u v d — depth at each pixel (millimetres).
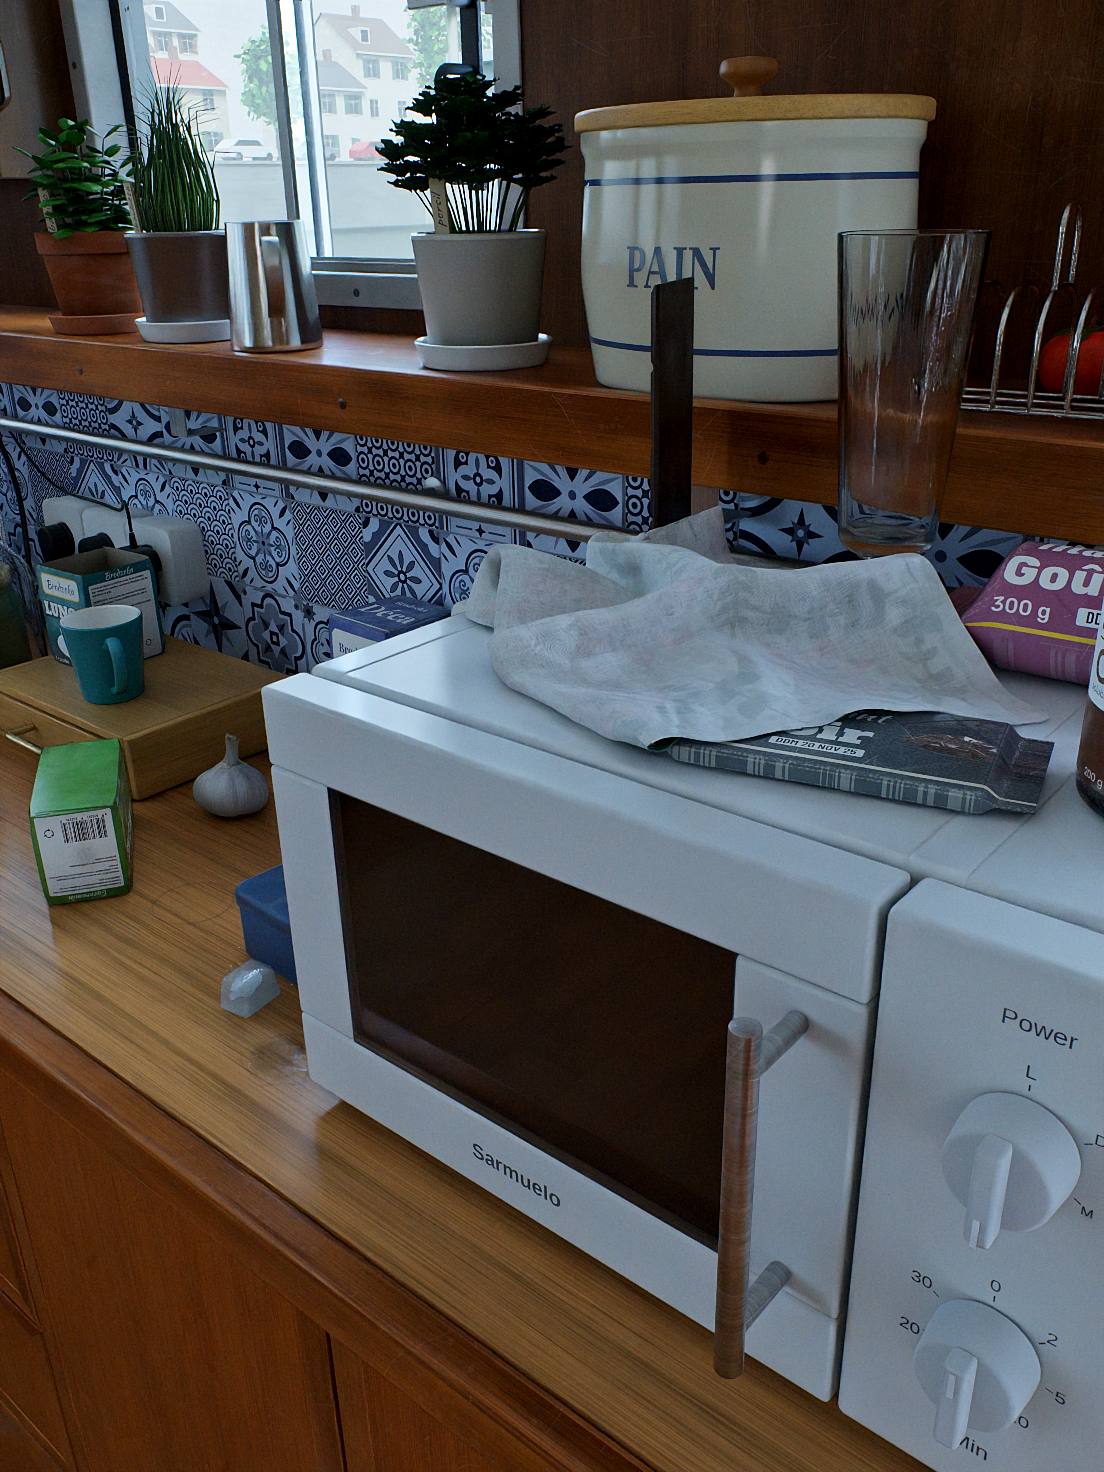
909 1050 430
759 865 447
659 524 723
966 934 402
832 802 485
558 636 601
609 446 840
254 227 1090
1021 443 662
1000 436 669
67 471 1438
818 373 795
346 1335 604
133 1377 922
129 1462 1000
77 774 960
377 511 1112
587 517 958
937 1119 432
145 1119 709
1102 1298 412
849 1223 480
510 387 879
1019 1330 437
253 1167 673
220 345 1196
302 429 1143
